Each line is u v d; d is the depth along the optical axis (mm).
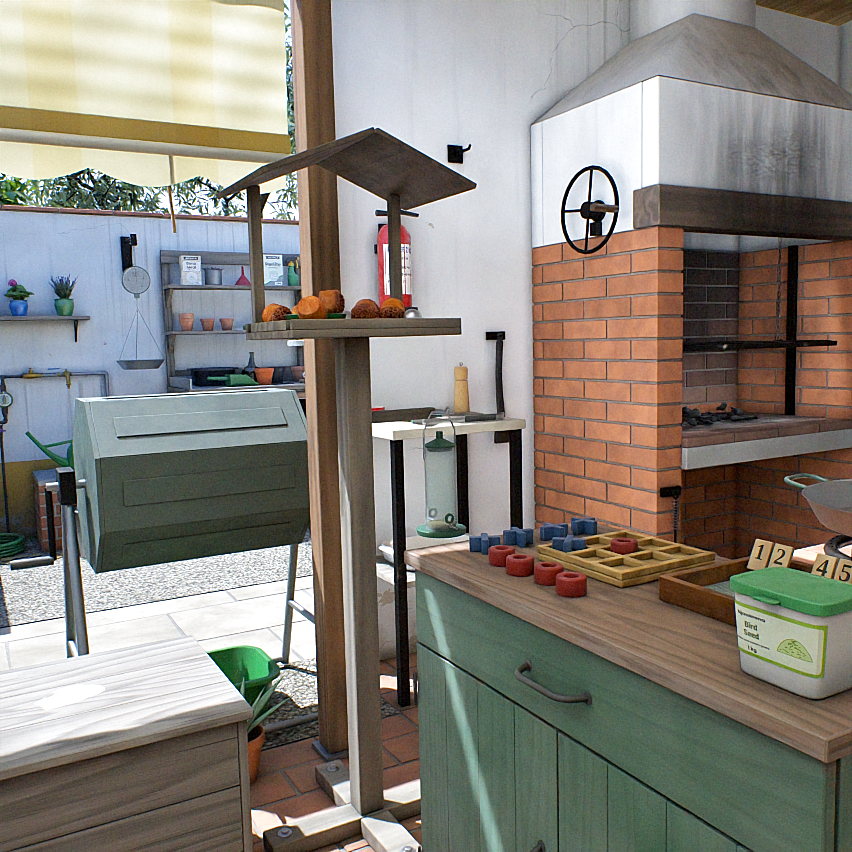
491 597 1218
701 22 2823
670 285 2571
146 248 5132
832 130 2886
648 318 2588
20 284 4723
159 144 1888
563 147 2881
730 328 3474
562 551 1357
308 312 1614
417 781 2105
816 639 811
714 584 1186
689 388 3392
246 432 2294
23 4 1765
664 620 1067
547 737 1147
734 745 860
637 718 985
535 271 3070
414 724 2426
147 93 1900
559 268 2948
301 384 5064
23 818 1357
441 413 1867
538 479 3147
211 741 1502
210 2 1934
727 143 2642
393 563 2721
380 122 2747
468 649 1316
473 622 1297
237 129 1978
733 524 3579
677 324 2598
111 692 1602
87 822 1407
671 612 1097
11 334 4806
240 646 2688
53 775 1374
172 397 2290
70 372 4938
